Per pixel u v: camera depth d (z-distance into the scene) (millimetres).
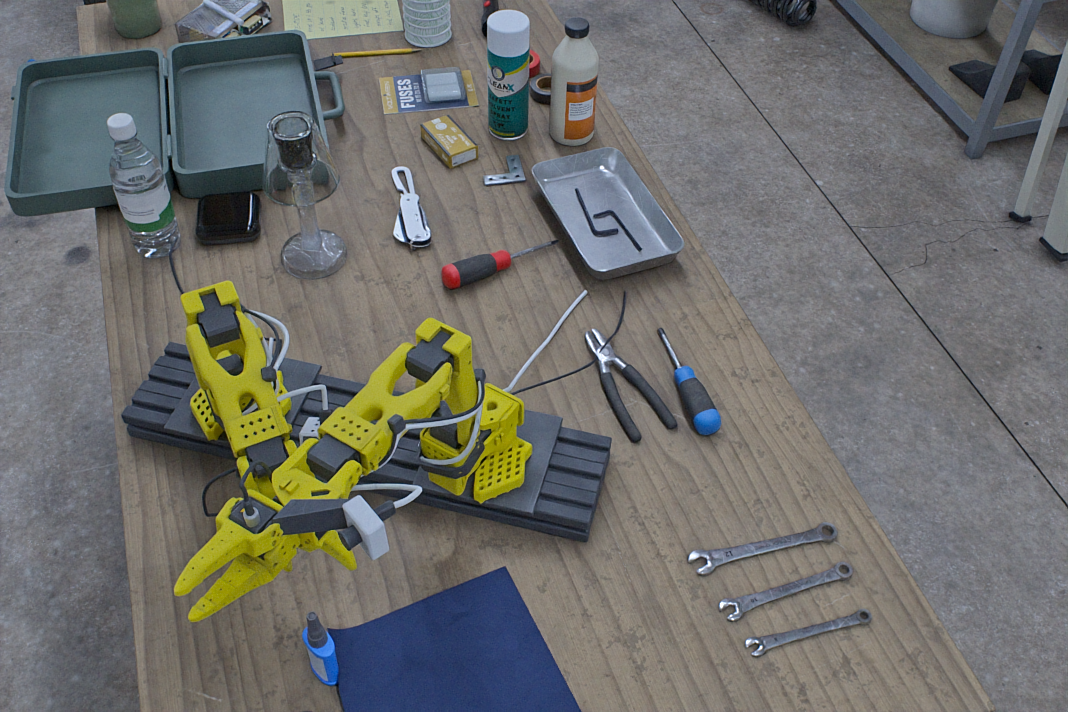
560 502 1188
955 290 2705
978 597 2129
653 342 1395
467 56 1827
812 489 1246
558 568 1171
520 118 1650
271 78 1763
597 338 1382
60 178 1572
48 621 2064
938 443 2383
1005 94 2912
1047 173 3023
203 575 802
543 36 1872
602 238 1506
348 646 1100
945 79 3164
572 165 1592
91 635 2046
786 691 1082
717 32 3481
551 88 1623
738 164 3028
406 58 1820
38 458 2318
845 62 3377
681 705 1070
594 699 1073
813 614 1139
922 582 2150
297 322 1409
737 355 1383
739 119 3169
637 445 1284
